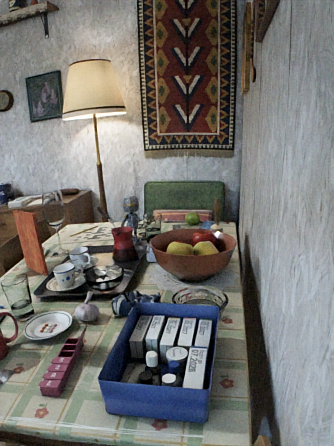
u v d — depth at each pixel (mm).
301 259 424
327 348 314
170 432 502
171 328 631
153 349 614
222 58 1347
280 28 435
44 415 529
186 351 564
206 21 1206
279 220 584
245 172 1441
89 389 577
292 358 466
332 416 288
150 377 500
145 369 561
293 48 369
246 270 1321
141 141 1724
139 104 1570
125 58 1382
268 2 422
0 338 631
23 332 694
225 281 897
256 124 932
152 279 910
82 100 1288
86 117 1576
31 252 959
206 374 595
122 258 1013
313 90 308
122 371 607
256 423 809
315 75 292
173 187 1797
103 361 636
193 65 1391
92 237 1241
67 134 1703
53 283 888
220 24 1211
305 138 369
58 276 841
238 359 635
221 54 1332
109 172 1866
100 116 1596
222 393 565
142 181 1895
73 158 1809
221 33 1247
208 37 1270
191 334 613
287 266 516
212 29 1236
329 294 310
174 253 816
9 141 1724
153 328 623
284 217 536
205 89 1481
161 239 928
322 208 324
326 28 227
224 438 492
